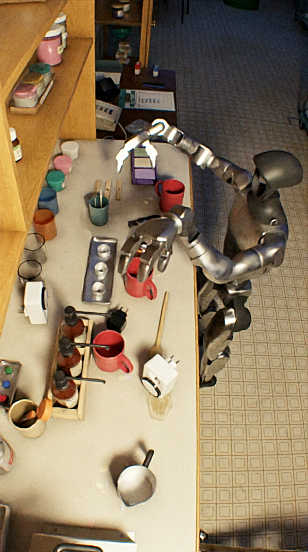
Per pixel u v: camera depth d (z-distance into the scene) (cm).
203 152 131.1
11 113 96.4
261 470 174.7
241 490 168.9
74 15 121.6
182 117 339.8
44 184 148.9
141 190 149.7
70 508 85.7
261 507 164.1
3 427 96.1
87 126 160.7
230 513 162.4
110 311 118.6
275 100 374.3
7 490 86.8
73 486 89.0
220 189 286.2
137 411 101.5
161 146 166.7
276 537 155.6
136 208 143.9
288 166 99.3
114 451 94.9
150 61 405.7
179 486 90.5
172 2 548.7
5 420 97.3
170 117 208.9
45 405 82.3
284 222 113.0
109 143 165.9
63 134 164.2
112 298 121.3
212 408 192.7
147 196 147.9
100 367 106.1
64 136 165.0
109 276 125.4
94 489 88.9
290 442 183.1
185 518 85.9
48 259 128.4
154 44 436.0
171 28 473.8
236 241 121.5
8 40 63.4
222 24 500.4
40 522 83.1
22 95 92.4
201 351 210.9
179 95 363.2
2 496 85.8
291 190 292.1
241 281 140.6
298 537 155.3
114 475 91.3
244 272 105.1
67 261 128.4
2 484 87.6
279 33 502.8
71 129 162.0
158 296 122.7
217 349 158.8
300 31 521.6
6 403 99.6
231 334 151.6
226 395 197.0
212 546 131.3
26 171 83.3
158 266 97.9
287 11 582.4
